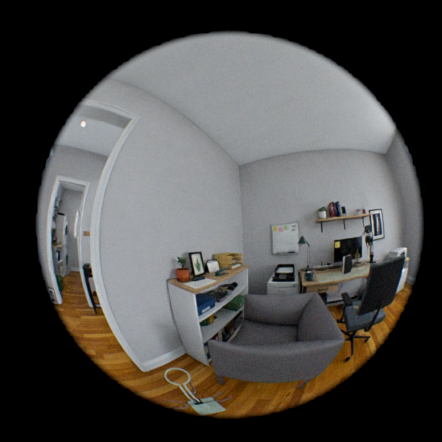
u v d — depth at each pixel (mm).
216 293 1091
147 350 397
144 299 600
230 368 305
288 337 515
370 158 841
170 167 932
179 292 719
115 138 897
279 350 279
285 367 212
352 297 926
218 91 718
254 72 426
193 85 581
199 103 868
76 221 1529
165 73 291
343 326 574
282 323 698
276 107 900
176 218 984
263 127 1297
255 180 2133
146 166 718
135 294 552
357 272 735
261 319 802
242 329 751
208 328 816
